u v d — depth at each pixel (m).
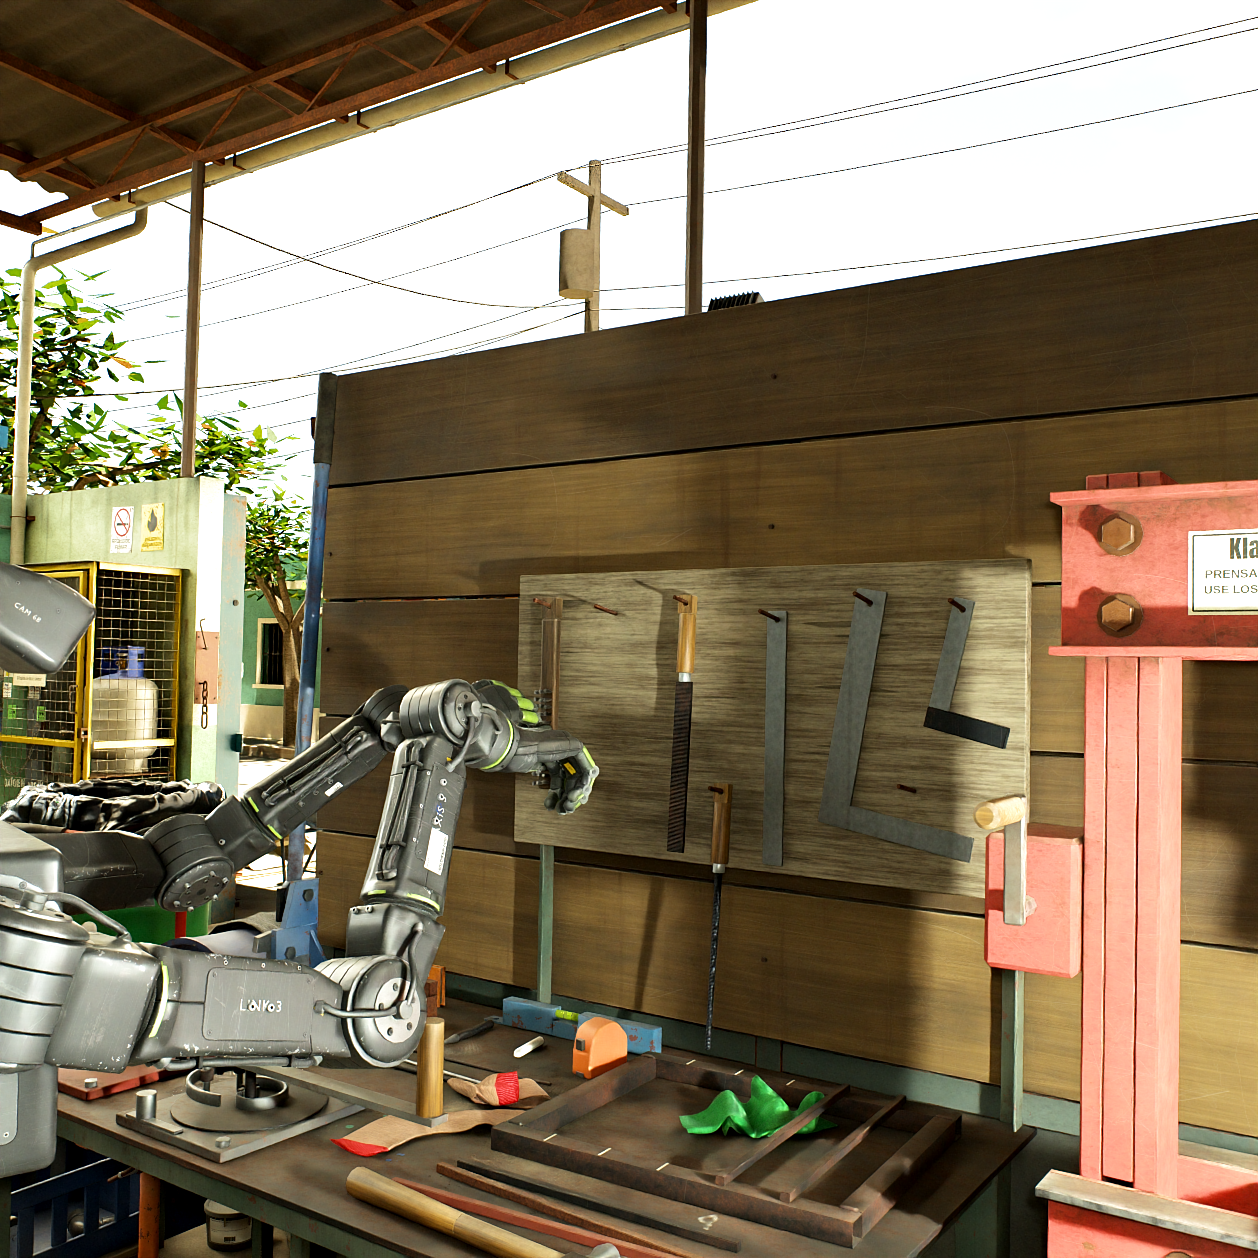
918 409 1.584
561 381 1.917
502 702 1.612
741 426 1.731
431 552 2.059
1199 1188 1.101
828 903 1.628
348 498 2.178
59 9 5.851
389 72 6.364
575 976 1.857
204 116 6.934
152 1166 1.391
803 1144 1.391
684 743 1.663
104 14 5.911
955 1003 1.526
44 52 6.258
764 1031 1.674
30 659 0.971
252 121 6.962
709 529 1.755
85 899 1.308
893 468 1.600
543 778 1.811
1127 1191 1.035
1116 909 1.063
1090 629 1.076
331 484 2.205
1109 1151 1.058
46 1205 2.794
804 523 1.670
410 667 2.076
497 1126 1.359
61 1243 2.512
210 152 6.392
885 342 1.614
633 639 1.751
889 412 1.607
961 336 1.555
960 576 1.485
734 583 1.661
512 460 1.967
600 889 1.837
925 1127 1.380
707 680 1.679
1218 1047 1.356
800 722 1.598
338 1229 1.218
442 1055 1.281
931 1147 1.331
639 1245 1.129
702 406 1.769
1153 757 1.051
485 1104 1.499
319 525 2.144
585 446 1.885
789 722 1.606
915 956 1.558
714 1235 1.140
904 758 1.516
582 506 1.884
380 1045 1.015
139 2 5.670
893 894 1.578
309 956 2.090
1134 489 1.023
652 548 1.808
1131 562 1.059
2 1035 0.776
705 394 1.767
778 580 1.624
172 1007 0.872
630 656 1.752
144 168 7.630
